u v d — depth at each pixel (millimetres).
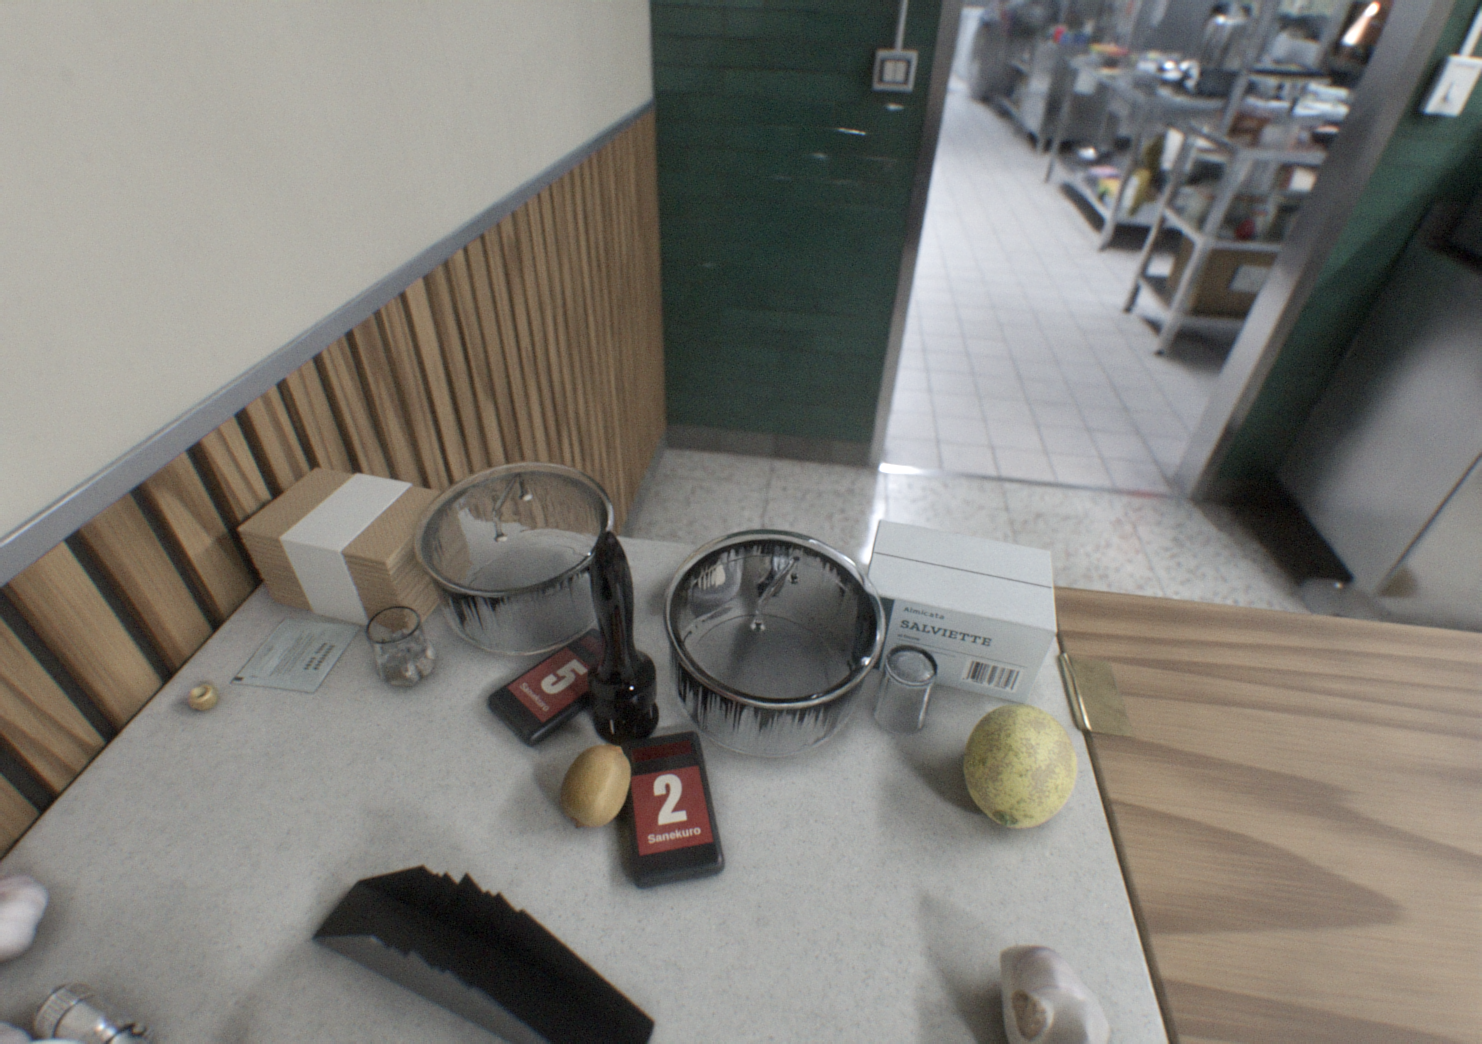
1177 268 3514
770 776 554
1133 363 3344
